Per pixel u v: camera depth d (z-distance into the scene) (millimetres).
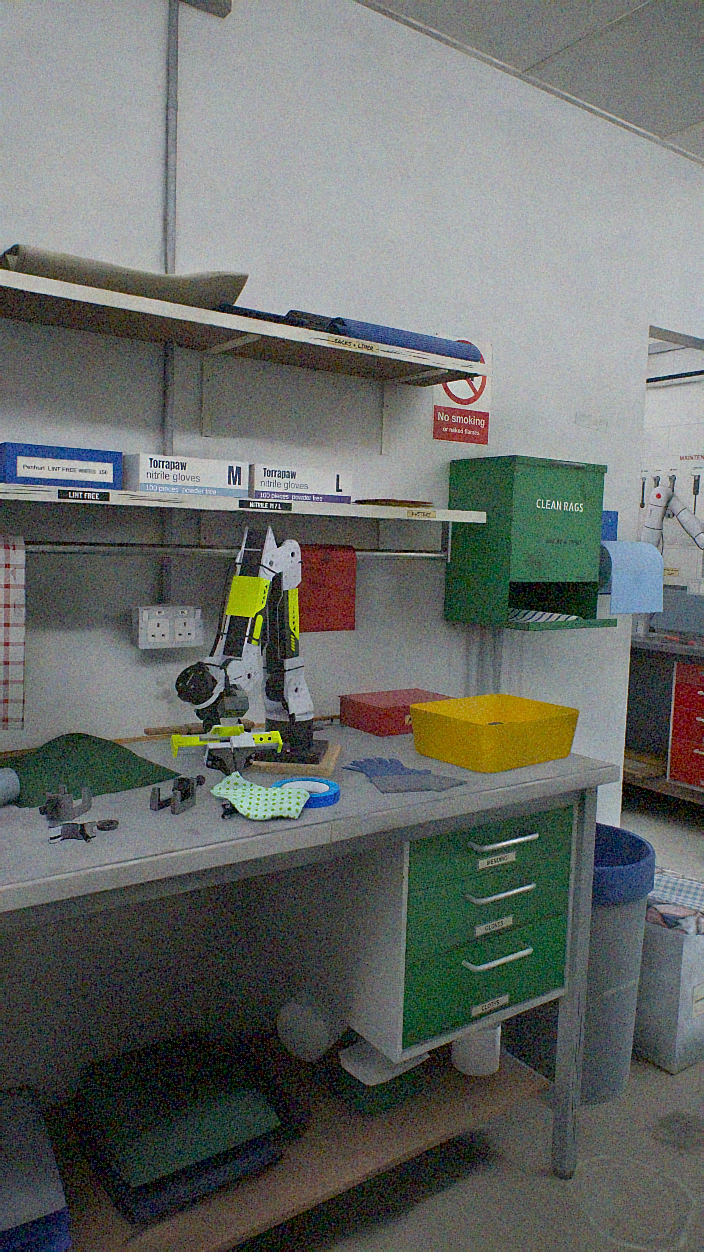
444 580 2355
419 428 2258
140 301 1541
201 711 1554
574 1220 1757
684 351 4759
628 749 4903
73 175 1703
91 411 1764
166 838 1279
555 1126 1879
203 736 1463
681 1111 2108
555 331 2517
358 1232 1709
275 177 1955
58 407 1726
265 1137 1631
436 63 2185
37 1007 1810
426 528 2302
